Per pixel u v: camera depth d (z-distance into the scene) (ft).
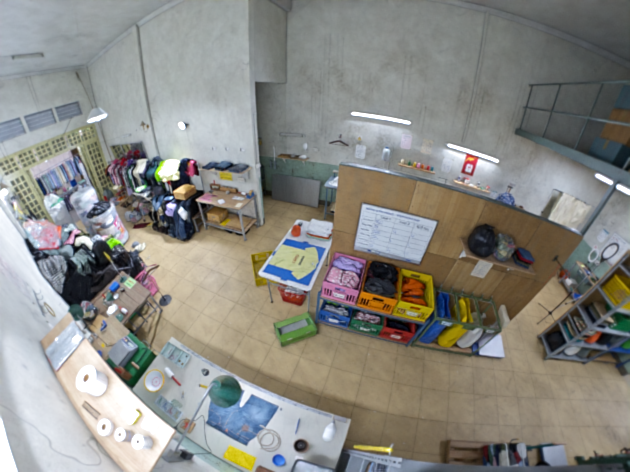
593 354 5.123
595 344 4.582
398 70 9.860
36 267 5.014
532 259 4.854
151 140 13.597
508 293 6.654
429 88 9.814
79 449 0.825
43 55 5.637
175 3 6.748
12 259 2.821
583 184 7.729
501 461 3.059
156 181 14.358
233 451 3.351
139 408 1.593
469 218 5.845
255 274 11.502
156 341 7.742
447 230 6.405
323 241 10.055
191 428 3.594
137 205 16.544
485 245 5.143
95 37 7.118
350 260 8.296
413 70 9.524
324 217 15.879
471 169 11.545
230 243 13.508
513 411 4.876
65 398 1.291
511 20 5.237
